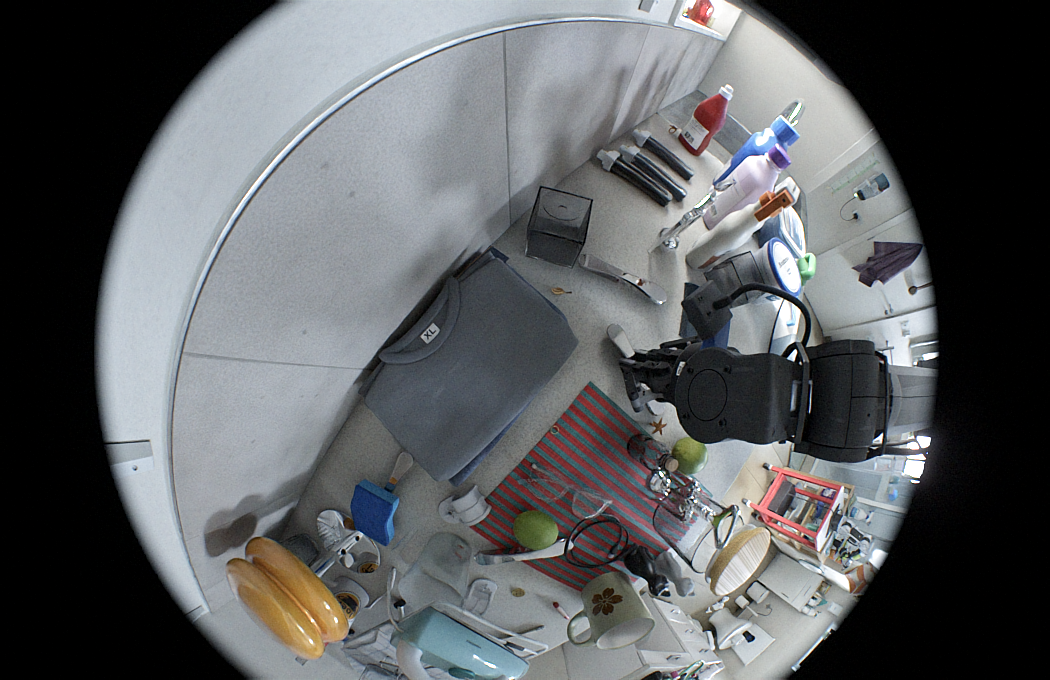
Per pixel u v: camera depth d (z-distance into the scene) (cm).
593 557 32.0
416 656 14.9
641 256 36.9
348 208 12.9
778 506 84.6
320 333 18.5
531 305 29.6
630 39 12.6
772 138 18.1
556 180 36.4
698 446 29.2
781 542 87.9
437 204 20.4
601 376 35.1
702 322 15.5
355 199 12.9
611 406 34.4
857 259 54.5
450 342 30.0
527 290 29.8
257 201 6.8
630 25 9.9
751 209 21.0
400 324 31.0
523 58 11.2
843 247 64.0
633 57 16.6
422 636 17.8
